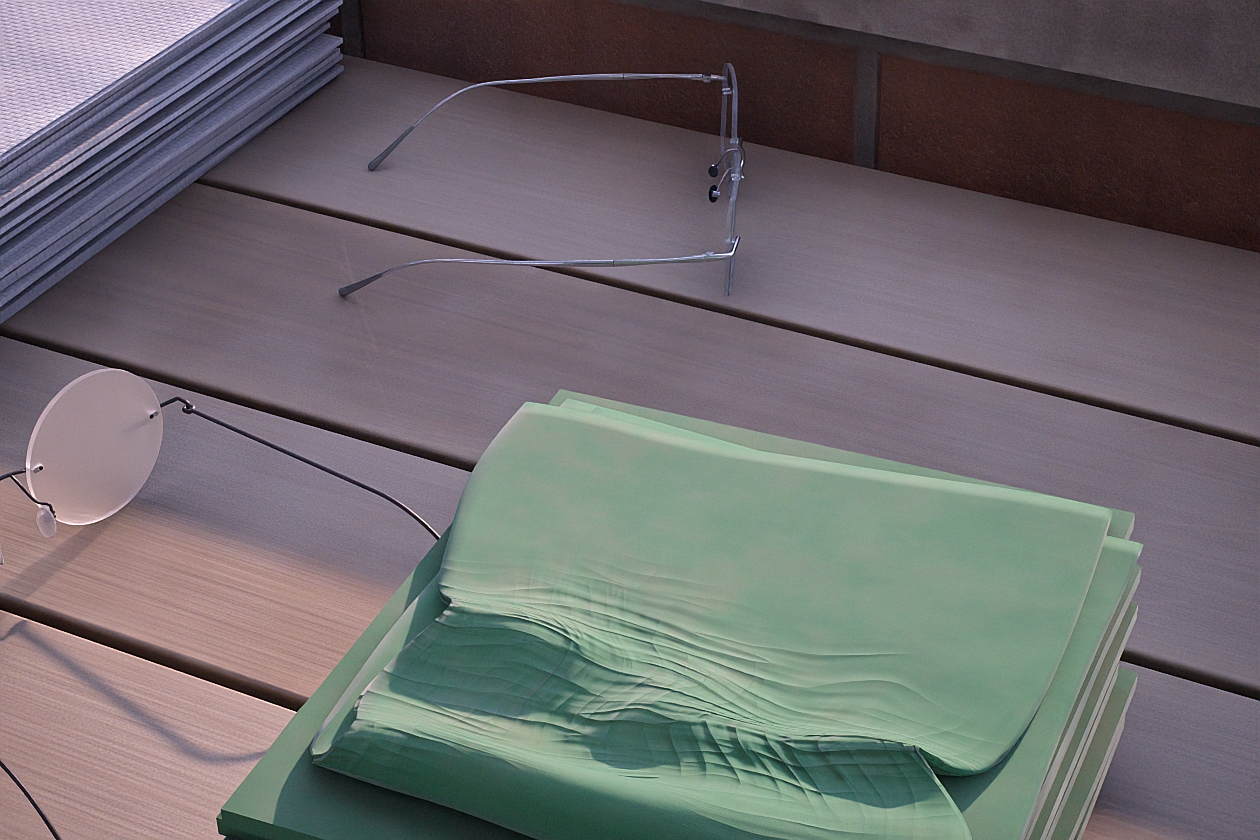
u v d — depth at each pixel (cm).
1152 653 68.8
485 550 58.6
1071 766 57.1
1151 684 67.7
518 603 56.4
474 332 84.0
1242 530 73.6
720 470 61.2
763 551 58.3
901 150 95.1
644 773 50.9
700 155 94.5
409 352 83.0
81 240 87.3
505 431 62.9
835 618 56.2
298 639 70.1
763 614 56.3
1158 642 69.2
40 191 85.0
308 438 78.7
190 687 68.4
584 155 94.7
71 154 85.0
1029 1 87.5
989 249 88.0
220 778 65.2
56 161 84.5
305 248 89.1
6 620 71.1
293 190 92.8
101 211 88.0
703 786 50.3
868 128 95.3
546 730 53.1
